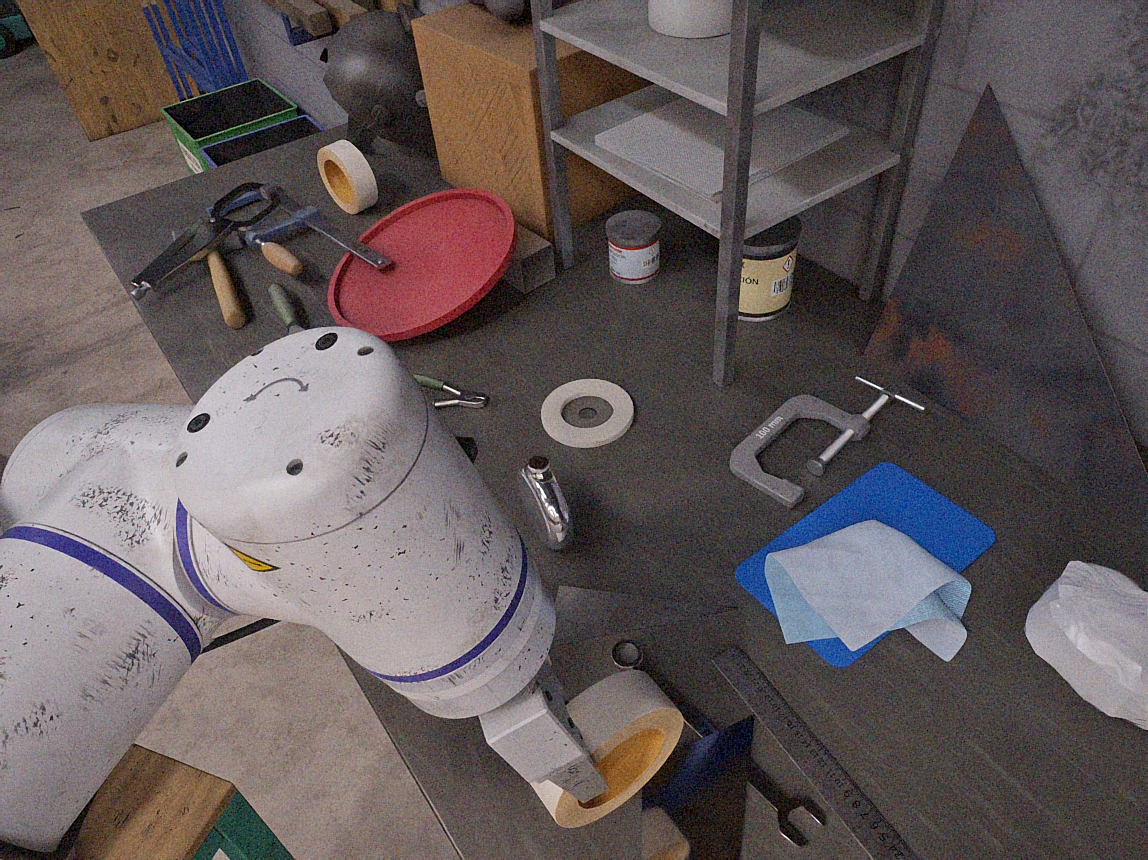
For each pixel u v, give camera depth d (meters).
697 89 0.873
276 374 0.341
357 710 1.783
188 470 0.319
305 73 2.891
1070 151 0.892
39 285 3.038
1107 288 0.926
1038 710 0.756
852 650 0.802
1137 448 0.964
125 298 2.944
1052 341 0.920
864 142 1.058
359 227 1.425
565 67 1.202
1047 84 0.881
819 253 1.260
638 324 1.187
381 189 1.513
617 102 1.190
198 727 1.782
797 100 1.154
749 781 0.721
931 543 0.885
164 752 1.748
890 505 0.924
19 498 0.417
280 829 1.621
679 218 1.377
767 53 0.925
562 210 1.227
